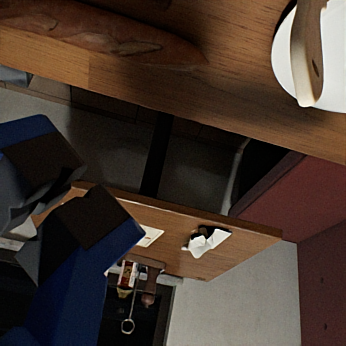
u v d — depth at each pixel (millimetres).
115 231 74
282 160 1332
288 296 1823
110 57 497
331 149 594
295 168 1245
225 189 1983
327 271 1574
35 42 497
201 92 527
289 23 385
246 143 1993
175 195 1906
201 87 518
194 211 967
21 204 71
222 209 1932
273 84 489
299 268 1798
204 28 429
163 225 1054
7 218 74
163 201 960
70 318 56
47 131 78
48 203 84
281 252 1909
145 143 1988
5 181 70
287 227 1700
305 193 1382
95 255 67
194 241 1054
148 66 500
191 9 409
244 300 1767
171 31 441
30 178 68
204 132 1971
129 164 1918
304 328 1667
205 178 1983
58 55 512
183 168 1978
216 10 405
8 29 485
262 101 522
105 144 1934
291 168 1252
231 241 1074
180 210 960
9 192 71
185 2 403
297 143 595
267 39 427
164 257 1362
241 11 401
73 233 67
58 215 68
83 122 1957
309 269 1711
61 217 68
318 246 1673
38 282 76
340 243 1522
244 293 1781
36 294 74
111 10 429
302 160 1192
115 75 527
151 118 1942
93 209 74
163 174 1938
